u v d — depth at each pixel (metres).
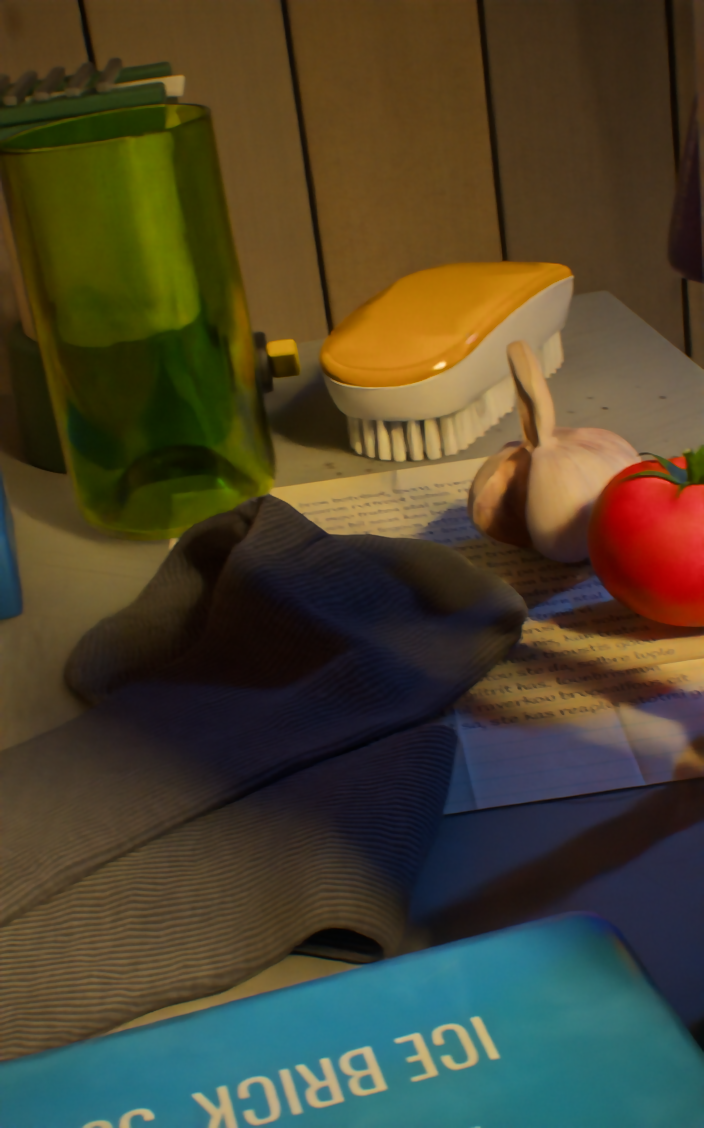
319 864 0.380
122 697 0.488
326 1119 0.282
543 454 0.525
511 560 0.552
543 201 0.921
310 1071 0.293
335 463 0.657
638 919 0.374
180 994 0.367
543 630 0.504
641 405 0.670
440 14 0.874
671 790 0.419
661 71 0.904
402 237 0.916
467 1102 0.281
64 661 0.530
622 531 0.472
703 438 0.630
